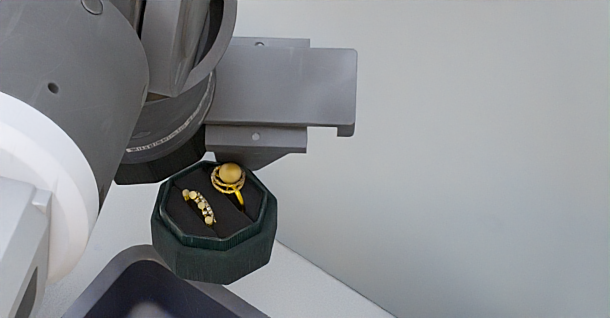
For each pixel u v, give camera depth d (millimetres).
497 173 673
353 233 779
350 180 747
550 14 585
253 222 651
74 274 759
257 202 653
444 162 691
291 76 594
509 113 640
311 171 763
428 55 646
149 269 730
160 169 664
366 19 654
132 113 429
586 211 654
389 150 710
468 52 629
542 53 603
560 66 602
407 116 684
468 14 613
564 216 666
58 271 410
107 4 427
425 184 712
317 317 750
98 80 413
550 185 657
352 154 731
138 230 770
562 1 577
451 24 623
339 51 595
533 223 682
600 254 669
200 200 647
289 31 693
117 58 422
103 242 767
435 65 648
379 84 680
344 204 765
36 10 415
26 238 384
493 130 654
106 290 717
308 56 595
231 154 652
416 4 628
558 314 719
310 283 758
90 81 410
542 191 663
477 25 614
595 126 614
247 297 754
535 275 709
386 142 707
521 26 599
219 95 595
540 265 701
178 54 460
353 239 783
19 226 384
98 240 768
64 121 398
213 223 649
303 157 758
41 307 751
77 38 414
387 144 708
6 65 400
